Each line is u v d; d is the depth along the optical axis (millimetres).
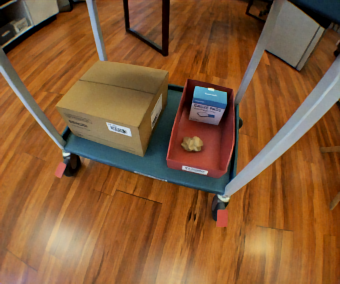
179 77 1016
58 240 511
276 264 511
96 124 449
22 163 651
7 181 596
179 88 689
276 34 1196
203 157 544
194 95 528
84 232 541
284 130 236
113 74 507
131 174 675
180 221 593
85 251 506
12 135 726
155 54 1153
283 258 522
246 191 665
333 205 609
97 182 645
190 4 2065
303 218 606
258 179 696
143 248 535
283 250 539
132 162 523
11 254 444
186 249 542
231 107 537
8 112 810
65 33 1403
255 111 912
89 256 499
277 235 571
